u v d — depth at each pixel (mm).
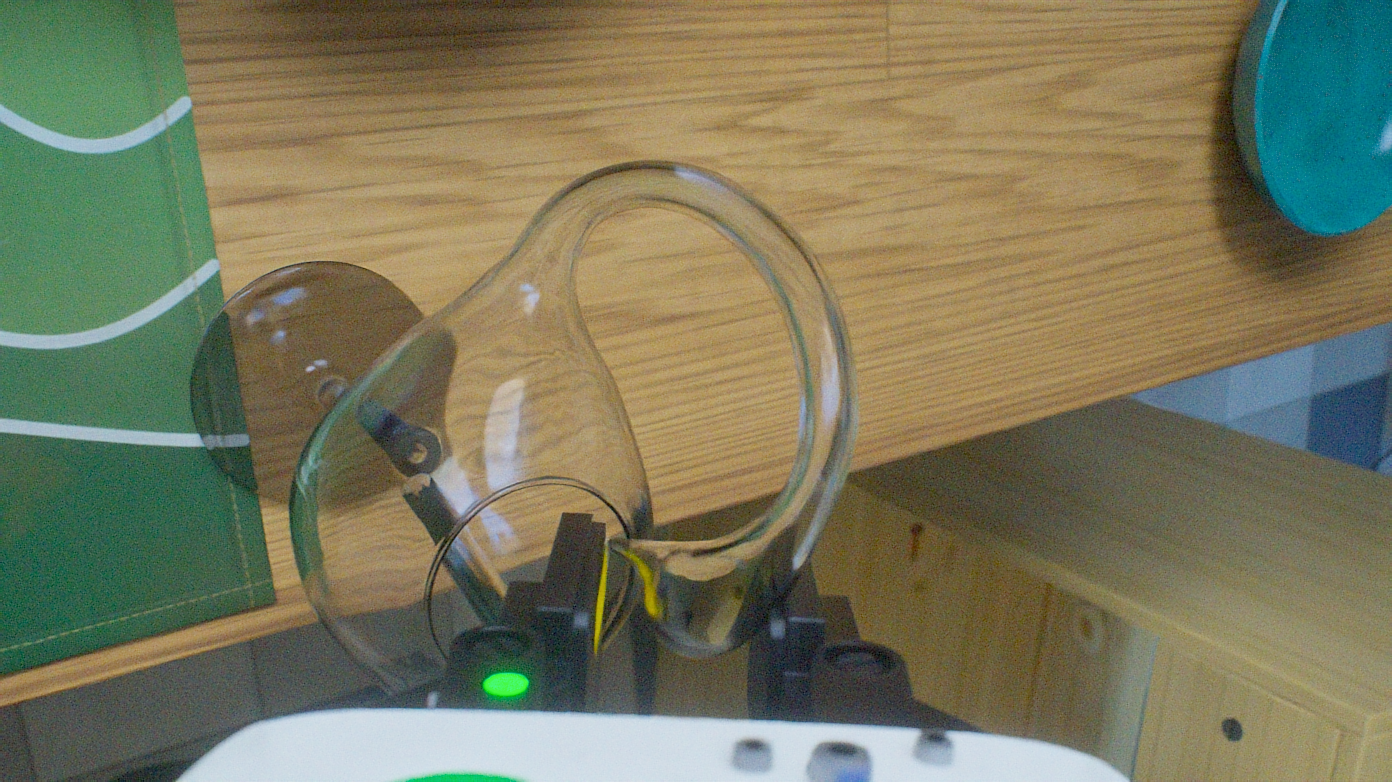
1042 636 1471
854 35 403
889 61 412
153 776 143
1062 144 459
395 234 343
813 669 162
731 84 384
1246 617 859
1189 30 478
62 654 323
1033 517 1041
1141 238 491
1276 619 861
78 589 321
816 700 153
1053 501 1095
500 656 163
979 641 1419
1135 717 1597
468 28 340
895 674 161
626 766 120
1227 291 524
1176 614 852
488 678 154
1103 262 483
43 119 293
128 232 308
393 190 340
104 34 295
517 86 351
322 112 326
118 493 321
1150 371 512
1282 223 532
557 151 361
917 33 415
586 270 374
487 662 158
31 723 1131
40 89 292
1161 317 507
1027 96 445
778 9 387
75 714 1148
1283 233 534
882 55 410
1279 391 1941
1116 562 948
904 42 413
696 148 383
